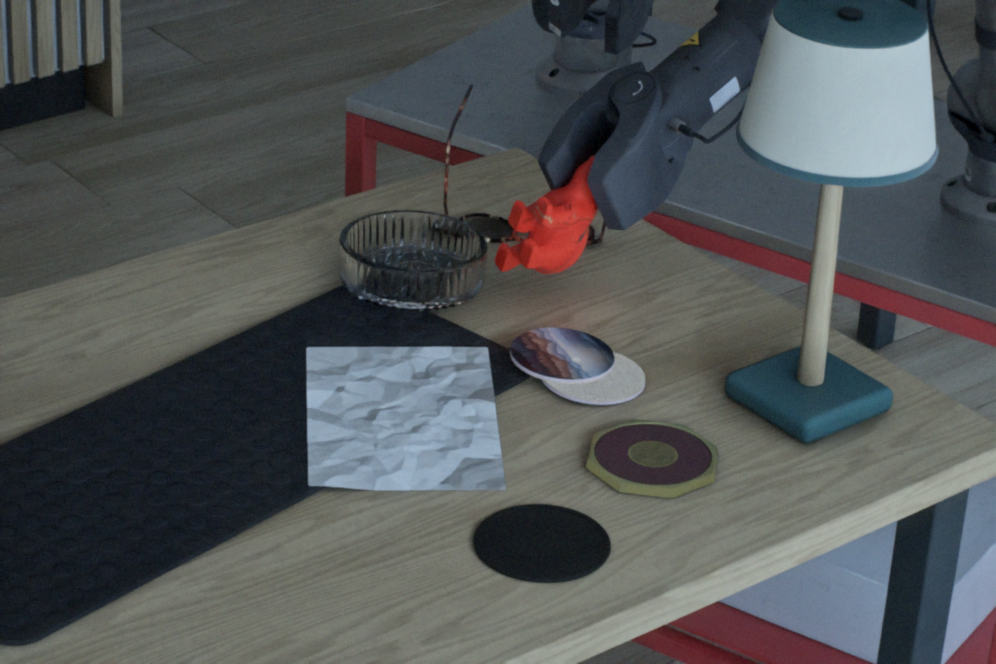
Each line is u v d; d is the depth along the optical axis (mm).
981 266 2356
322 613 1749
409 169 4129
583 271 2212
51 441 1922
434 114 2605
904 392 2050
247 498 1865
